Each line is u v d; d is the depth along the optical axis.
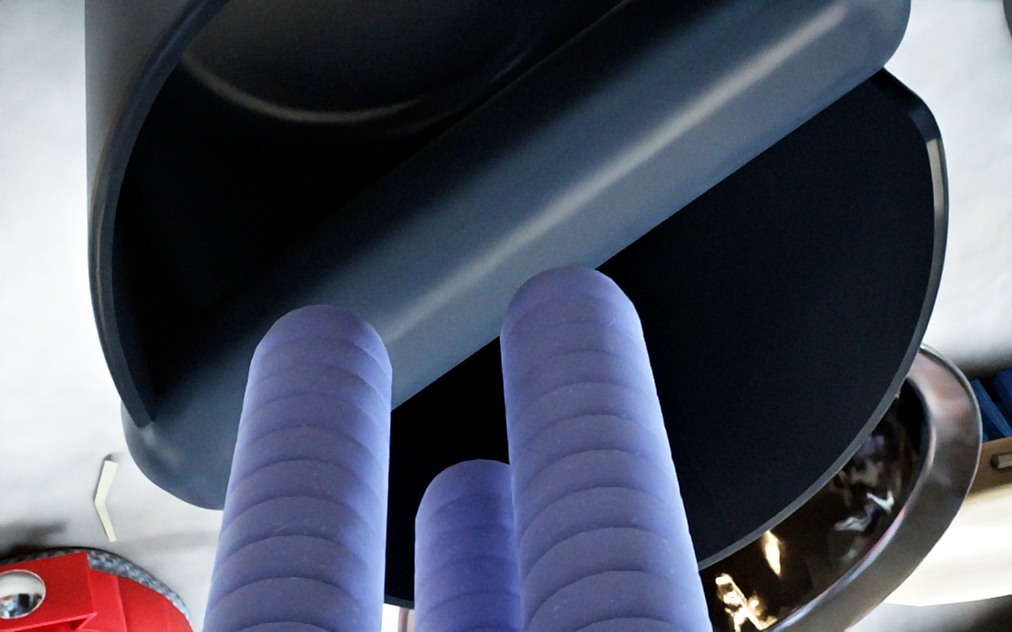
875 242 0.242
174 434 0.225
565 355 0.162
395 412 0.273
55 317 0.333
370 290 0.219
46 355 0.339
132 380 0.216
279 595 0.135
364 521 0.149
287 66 0.300
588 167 0.213
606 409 0.153
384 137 0.317
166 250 0.257
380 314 0.219
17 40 0.283
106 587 0.382
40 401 0.349
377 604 0.143
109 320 0.210
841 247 0.249
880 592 0.404
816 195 0.253
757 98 0.213
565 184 0.214
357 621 0.137
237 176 0.295
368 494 0.153
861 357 0.247
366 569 0.144
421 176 0.221
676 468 0.264
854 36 0.211
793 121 0.219
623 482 0.143
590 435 0.148
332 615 0.135
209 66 0.294
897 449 0.389
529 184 0.214
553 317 0.169
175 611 0.402
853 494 0.408
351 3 0.295
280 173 0.304
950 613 0.584
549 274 0.178
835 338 0.251
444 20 0.305
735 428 0.262
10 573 0.366
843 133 0.242
